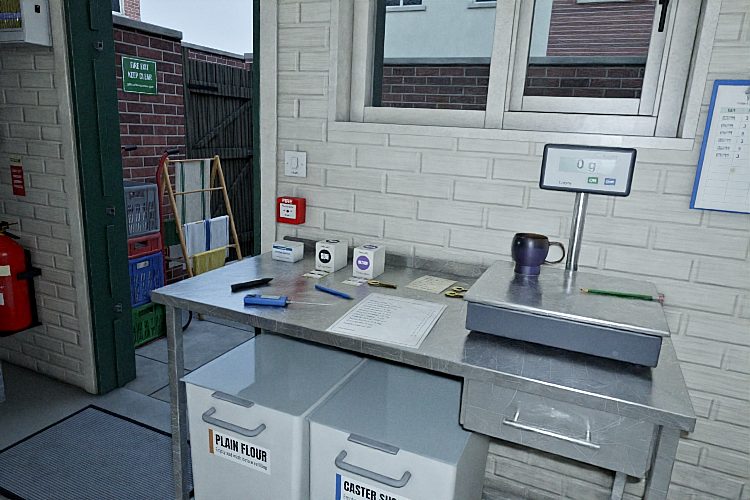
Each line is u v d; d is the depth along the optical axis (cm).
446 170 156.4
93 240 232.2
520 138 145.6
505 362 100.7
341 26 163.3
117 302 249.0
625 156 125.5
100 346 243.7
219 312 122.8
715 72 124.2
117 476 192.8
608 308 106.5
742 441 137.8
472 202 155.1
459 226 158.2
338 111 169.5
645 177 134.8
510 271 131.3
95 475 192.8
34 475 191.1
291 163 177.7
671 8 133.8
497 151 149.0
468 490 132.4
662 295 137.2
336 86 165.9
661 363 103.9
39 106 226.1
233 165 461.5
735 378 135.5
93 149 225.7
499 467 169.0
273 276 148.8
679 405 87.6
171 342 137.2
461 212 157.1
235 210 473.1
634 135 142.7
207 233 363.6
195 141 414.7
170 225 359.5
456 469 110.1
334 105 167.4
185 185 353.7
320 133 171.6
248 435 124.9
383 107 171.3
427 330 114.0
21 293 243.8
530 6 149.2
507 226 152.2
